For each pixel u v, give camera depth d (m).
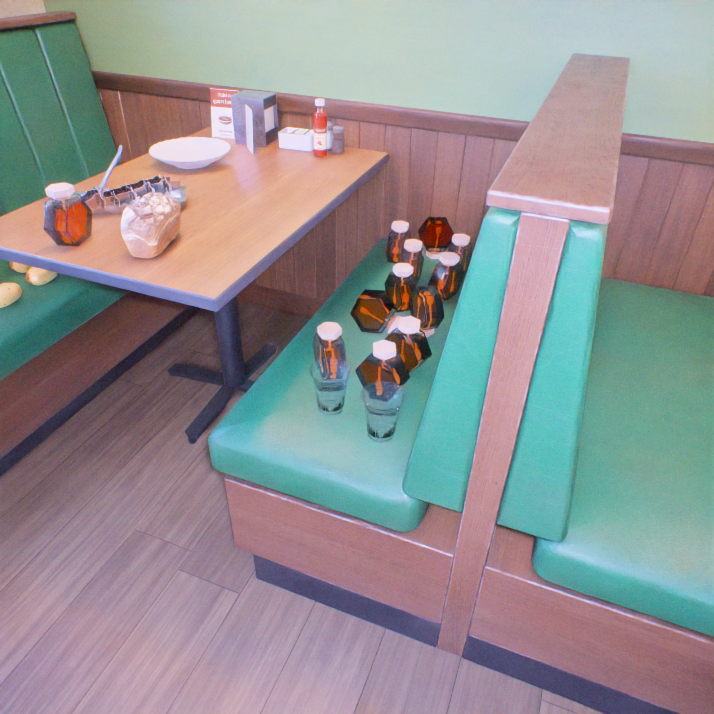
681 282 1.837
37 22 1.966
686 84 1.562
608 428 1.289
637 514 1.098
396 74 1.820
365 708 1.242
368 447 1.225
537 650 1.212
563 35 1.604
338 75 1.887
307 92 1.955
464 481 1.036
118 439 1.874
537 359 0.855
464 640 1.291
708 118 1.584
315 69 1.904
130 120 2.270
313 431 1.261
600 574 1.032
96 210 1.455
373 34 1.782
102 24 2.098
